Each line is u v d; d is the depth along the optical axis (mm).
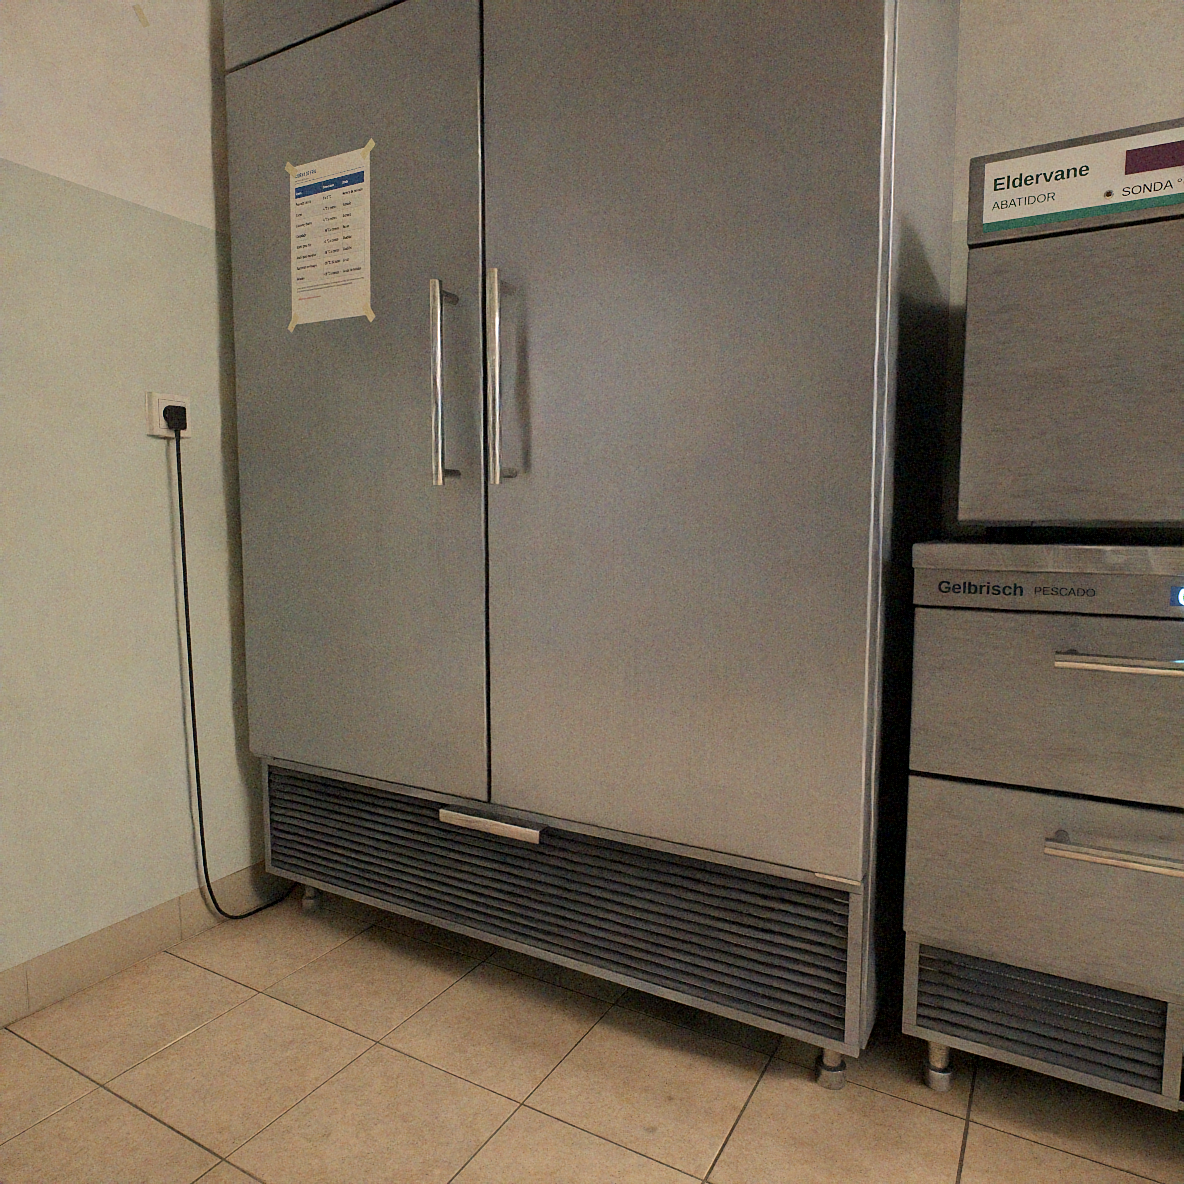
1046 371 1081
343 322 1552
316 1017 1473
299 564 1663
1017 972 1180
